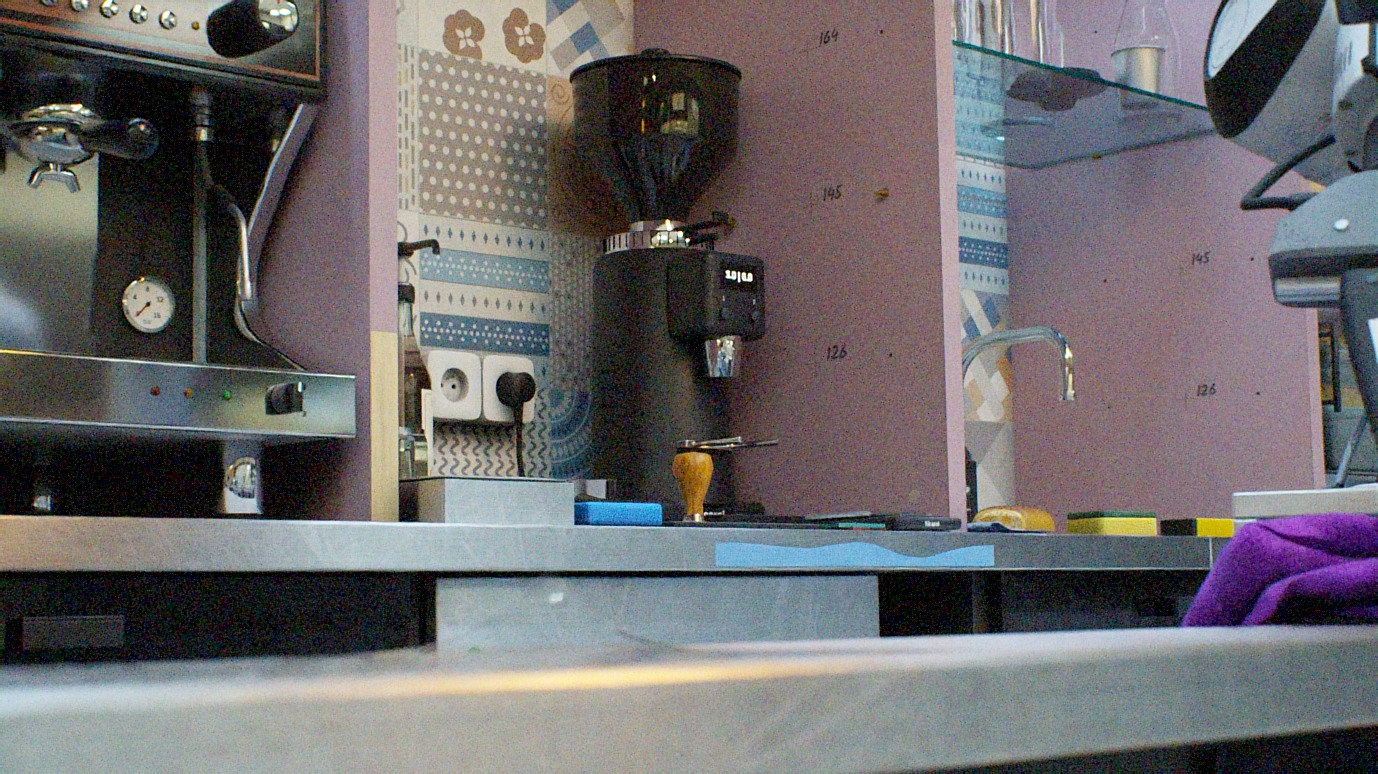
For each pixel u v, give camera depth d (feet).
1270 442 9.749
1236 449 9.876
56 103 5.762
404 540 5.792
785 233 8.488
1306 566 2.569
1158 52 9.539
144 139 5.526
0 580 5.091
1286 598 2.536
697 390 8.156
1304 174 3.408
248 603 5.554
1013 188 10.903
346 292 6.187
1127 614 8.234
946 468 7.825
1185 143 10.168
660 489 8.065
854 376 8.179
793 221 8.460
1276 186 9.799
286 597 5.635
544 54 8.856
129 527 5.228
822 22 8.404
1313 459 9.594
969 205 10.724
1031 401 10.747
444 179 8.439
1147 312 10.272
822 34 8.398
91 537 5.156
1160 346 10.208
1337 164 3.331
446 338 8.380
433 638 5.974
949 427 7.844
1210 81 3.351
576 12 8.999
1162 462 10.164
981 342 10.057
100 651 5.254
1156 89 9.540
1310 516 2.607
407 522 5.814
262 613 5.580
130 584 5.325
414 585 6.008
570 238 8.870
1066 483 10.563
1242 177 9.932
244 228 6.143
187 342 6.491
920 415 7.929
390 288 6.154
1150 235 10.284
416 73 8.387
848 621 7.136
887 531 7.166
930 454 7.884
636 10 9.213
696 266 8.039
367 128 6.155
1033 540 7.706
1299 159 3.112
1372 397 2.715
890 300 8.067
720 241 8.756
